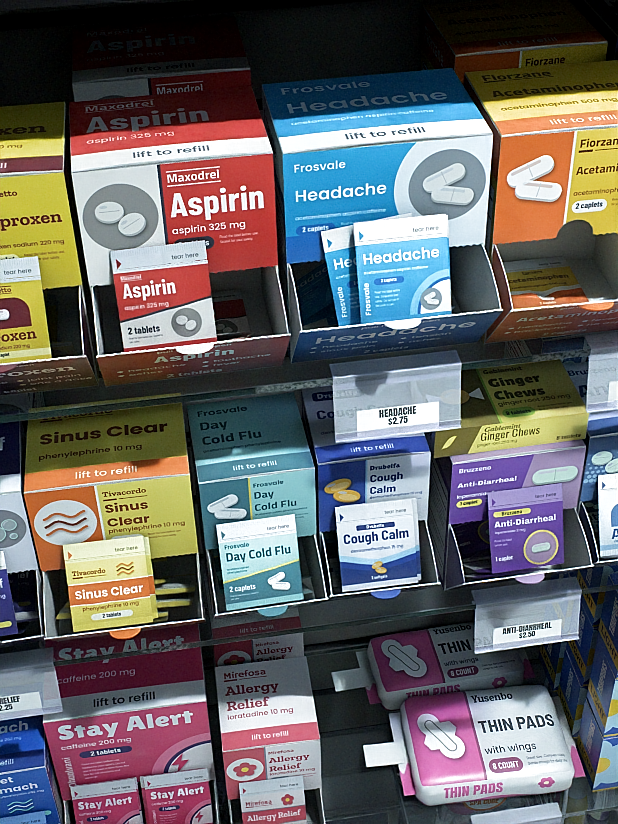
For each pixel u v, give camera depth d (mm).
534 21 829
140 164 675
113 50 798
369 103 731
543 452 858
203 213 699
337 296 735
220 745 1359
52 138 700
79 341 801
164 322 717
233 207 700
